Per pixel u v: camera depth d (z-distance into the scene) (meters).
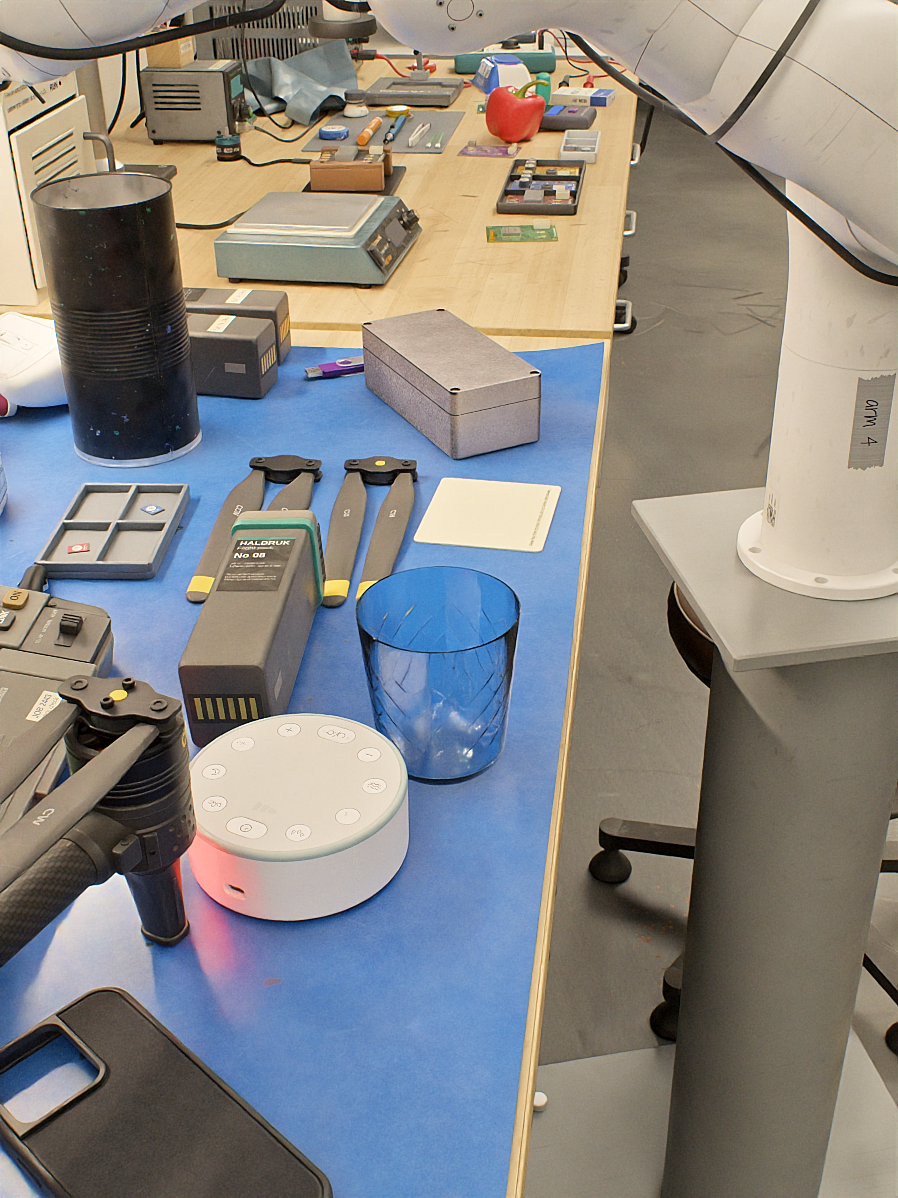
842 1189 1.356
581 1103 1.448
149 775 0.561
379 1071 0.568
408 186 1.767
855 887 1.038
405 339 1.131
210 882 0.647
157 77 1.930
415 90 2.177
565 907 1.720
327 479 1.041
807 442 0.880
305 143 1.978
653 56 0.718
